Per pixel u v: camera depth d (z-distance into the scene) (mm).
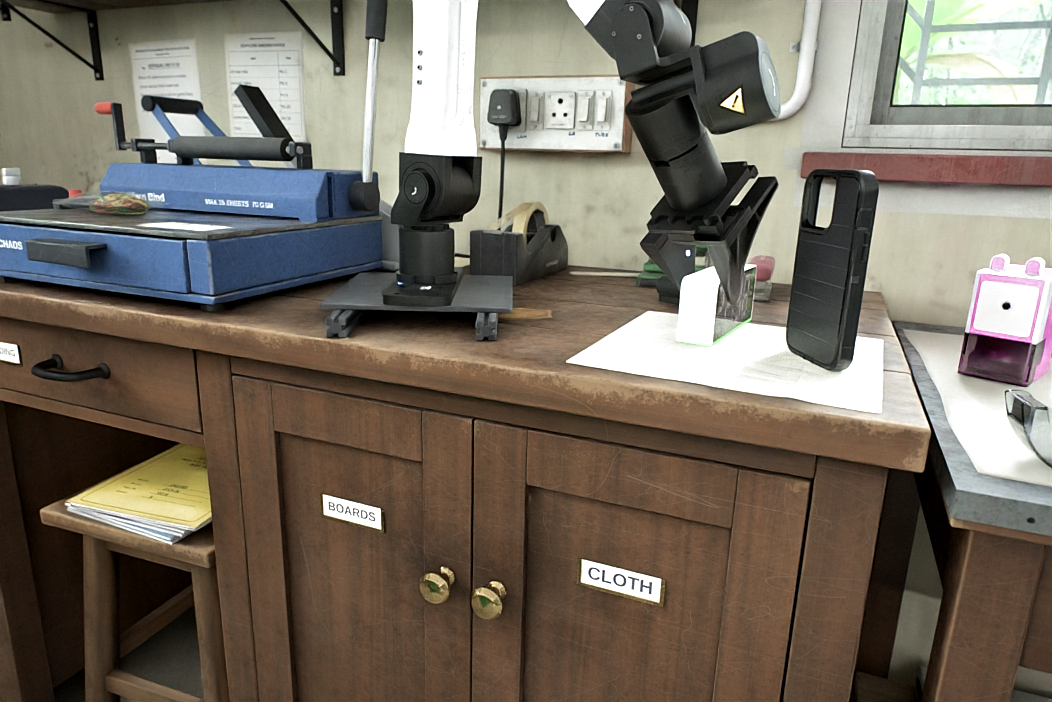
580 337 712
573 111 1087
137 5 1412
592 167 1146
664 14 574
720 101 567
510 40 1151
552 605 685
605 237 1164
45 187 1094
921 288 1000
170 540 942
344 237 944
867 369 623
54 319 831
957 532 558
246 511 813
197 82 1422
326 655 827
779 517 568
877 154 957
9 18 1581
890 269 1010
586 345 682
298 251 865
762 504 571
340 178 925
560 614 684
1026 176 897
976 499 486
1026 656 532
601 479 624
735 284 674
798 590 578
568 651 690
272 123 1132
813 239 627
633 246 1149
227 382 778
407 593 755
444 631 736
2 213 893
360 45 1260
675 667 647
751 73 550
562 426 629
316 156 1351
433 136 722
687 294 681
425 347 659
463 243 1270
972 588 528
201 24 1386
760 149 1041
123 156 1549
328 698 843
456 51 708
